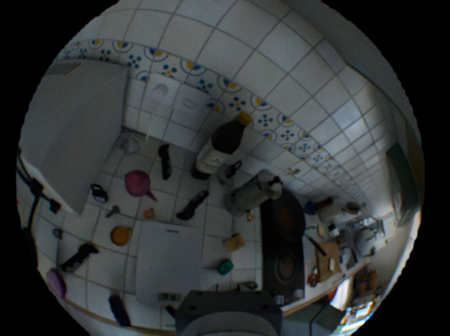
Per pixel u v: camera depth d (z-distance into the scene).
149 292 0.271
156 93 0.321
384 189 0.721
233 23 0.205
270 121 0.425
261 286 0.430
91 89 0.175
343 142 0.450
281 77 0.305
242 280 0.417
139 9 0.143
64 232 0.230
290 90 0.331
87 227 0.276
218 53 0.270
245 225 0.527
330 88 0.298
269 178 0.407
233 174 0.564
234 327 0.060
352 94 0.288
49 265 0.148
